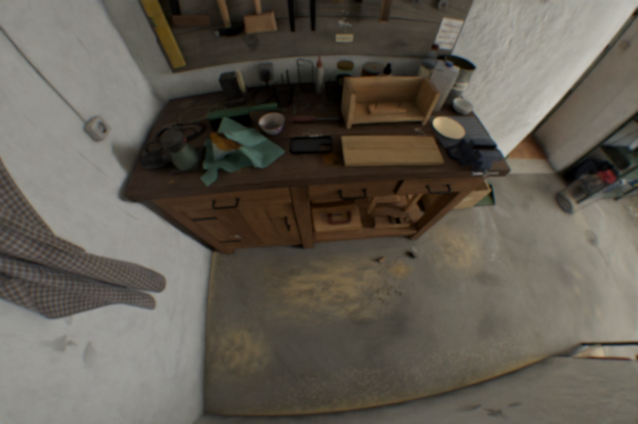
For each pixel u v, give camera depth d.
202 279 1.261
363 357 1.148
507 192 1.673
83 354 0.453
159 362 0.770
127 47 0.658
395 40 0.766
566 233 1.484
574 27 0.611
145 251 0.802
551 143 1.822
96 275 0.466
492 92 1.004
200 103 0.884
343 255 1.432
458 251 1.435
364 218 1.391
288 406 1.028
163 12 0.574
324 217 1.356
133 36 0.629
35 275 0.320
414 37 0.752
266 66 0.823
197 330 1.120
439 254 1.428
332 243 1.471
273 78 0.873
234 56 0.779
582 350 1.053
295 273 1.377
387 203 1.443
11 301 0.279
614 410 0.381
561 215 1.567
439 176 0.722
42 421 0.278
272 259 1.420
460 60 0.816
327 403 1.037
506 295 1.280
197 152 0.710
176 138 0.597
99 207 0.591
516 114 1.136
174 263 0.998
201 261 1.273
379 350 1.164
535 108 1.080
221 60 0.785
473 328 1.197
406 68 0.900
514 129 1.257
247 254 1.435
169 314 0.903
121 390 0.548
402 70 0.909
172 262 0.982
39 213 0.389
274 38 0.735
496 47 0.773
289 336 1.204
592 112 1.328
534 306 1.231
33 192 0.373
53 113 0.413
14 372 0.260
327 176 0.683
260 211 0.924
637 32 0.766
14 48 0.269
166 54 0.714
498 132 1.289
